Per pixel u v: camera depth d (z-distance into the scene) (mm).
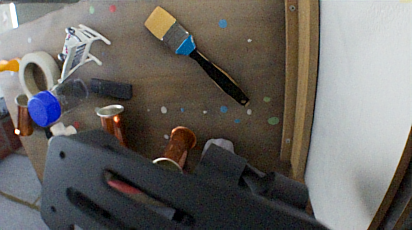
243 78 312
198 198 55
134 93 352
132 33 310
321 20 206
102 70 345
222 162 94
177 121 360
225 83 310
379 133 114
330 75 197
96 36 321
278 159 358
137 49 320
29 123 403
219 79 309
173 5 284
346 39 154
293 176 335
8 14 1272
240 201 53
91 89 354
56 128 368
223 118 344
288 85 292
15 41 351
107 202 60
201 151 377
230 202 54
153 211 60
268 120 332
